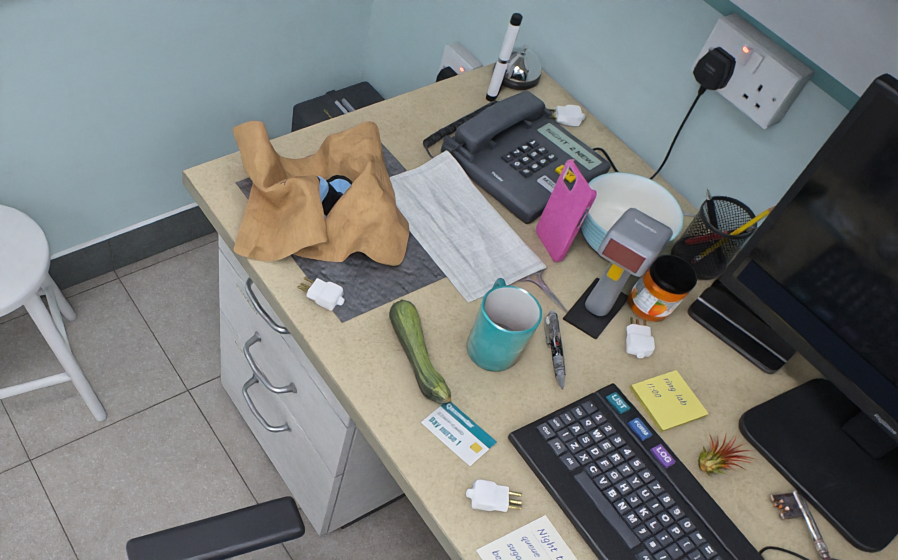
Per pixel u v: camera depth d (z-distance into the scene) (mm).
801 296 989
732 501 1033
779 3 1071
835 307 956
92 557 1719
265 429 1719
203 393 1943
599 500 1001
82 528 1752
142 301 2075
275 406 1589
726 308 1166
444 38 1697
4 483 1796
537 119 1352
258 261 1198
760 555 978
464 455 1046
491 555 977
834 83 1053
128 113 1755
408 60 1836
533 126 1342
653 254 990
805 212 936
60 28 1518
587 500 1004
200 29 1679
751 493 1040
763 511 1027
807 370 1148
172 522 1769
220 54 1756
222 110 1886
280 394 1529
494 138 1321
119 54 1628
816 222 930
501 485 1028
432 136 1341
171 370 1972
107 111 1723
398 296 1176
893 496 1035
